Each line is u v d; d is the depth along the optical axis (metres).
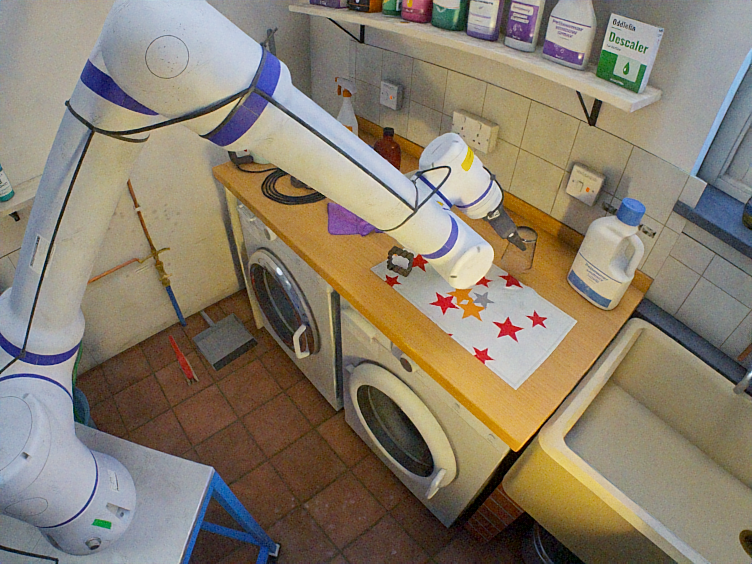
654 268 0.966
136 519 0.613
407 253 0.995
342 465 1.549
